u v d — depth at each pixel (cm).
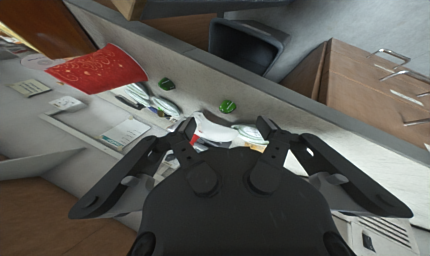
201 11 16.9
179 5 12.8
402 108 20.9
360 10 41.5
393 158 11.4
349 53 36.2
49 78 57.1
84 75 14.4
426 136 17.0
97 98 56.8
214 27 43.3
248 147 6.8
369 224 19.7
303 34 54.1
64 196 34.2
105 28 13.8
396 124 17.0
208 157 6.0
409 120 18.7
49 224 25.8
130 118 53.9
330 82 20.3
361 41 47.9
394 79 30.7
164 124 55.2
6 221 22.9
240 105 15.4
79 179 38.9
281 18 52.7
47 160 35.5
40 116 45.3
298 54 62.2
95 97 56.9
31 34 13.2
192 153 5.6
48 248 22.1
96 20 13.2
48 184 35.4
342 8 42.8
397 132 15.8
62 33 14.8
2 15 11.0
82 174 39.7
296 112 11.8
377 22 42.1
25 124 44.2
